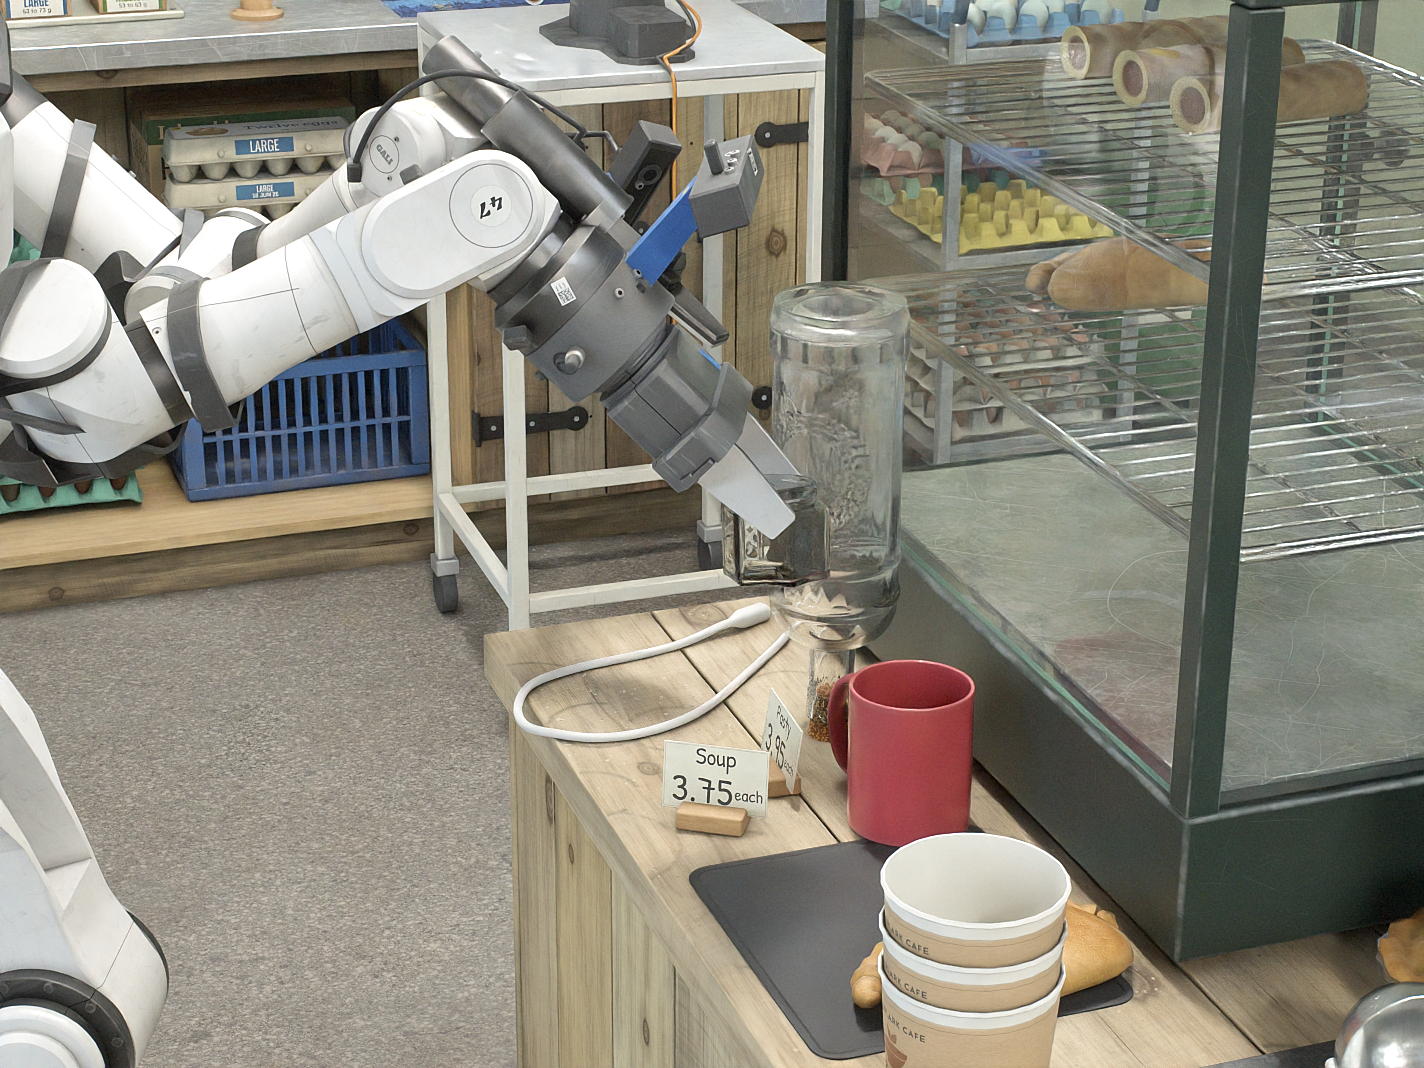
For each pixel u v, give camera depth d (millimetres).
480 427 4432
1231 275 1472
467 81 1934
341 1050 3202
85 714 4015
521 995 2226
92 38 4033
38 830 2158
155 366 1589
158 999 2189
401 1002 3299
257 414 4881
